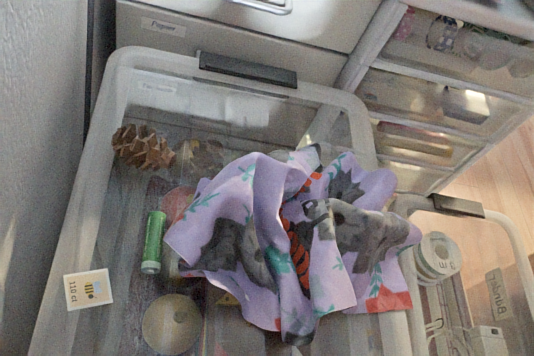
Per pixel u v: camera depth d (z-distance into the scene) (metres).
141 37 0.504
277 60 0.533
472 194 1.196
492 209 1.188
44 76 0.329
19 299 0.361
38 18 0.295
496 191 1.232
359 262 0.348
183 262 0.319
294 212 0.356
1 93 0.253
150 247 0.327
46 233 0.416
